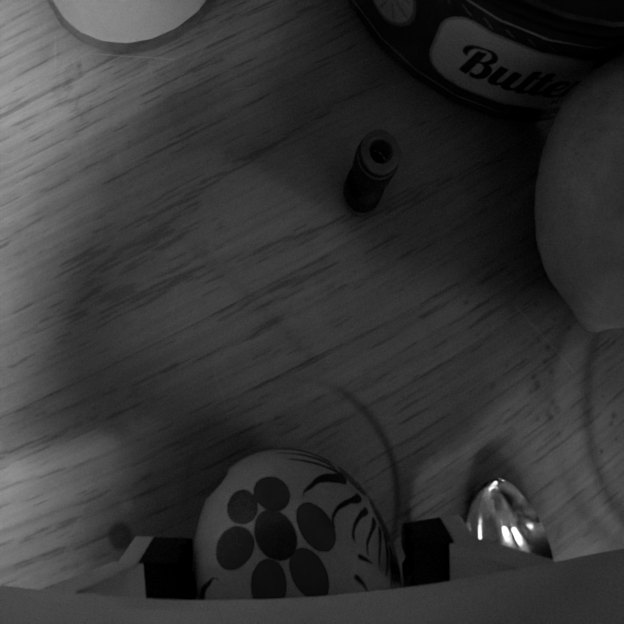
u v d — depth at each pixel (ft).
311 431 0.526
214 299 0.570
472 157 0.601
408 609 0.233
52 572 0.494
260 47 0.655
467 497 0.495
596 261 0.422
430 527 0.381
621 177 0.402
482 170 0.596
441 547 0.350
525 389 0.522
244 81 0.643
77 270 0.587
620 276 0.409
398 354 0.543
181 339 0.560
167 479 0.519
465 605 0.226
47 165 0.625
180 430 0.533
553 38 0.468
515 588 0.230
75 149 0.629
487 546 0.329
